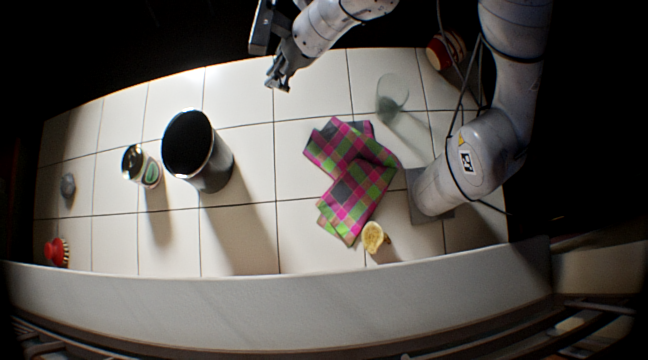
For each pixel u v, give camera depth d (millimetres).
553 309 392
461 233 665
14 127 1470
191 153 689
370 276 414
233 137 714
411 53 751
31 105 1602
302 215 679
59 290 406
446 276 412
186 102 734
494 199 678
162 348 374
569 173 1543
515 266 411
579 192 1503
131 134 722
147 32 1764
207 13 1767
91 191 695
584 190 1505
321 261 660
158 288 412
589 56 1732
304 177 694
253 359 374
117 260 660
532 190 1528
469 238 663
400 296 408
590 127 1606
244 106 727
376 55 749
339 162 695
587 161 1557
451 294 407
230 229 674
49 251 584
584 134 1595
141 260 661
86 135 728
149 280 414
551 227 921
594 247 315
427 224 671
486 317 388
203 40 1726
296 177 694
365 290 411
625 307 171
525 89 297
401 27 1720
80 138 727
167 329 400
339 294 411
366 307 407
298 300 410
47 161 718
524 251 414
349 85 742
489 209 674
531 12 210
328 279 414
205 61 1695
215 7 1775
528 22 218
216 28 1740
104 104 744
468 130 375
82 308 402
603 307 212
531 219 1497
